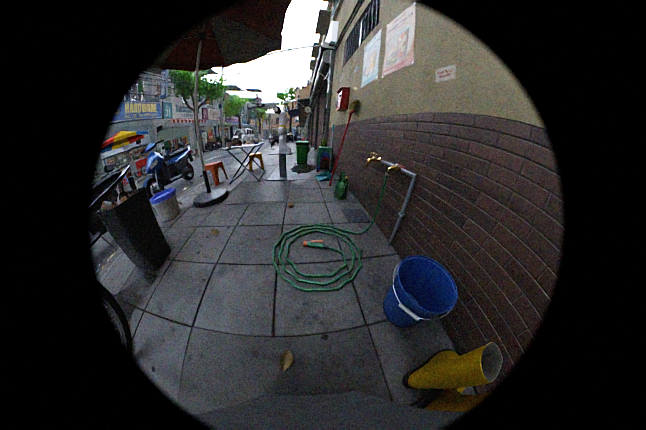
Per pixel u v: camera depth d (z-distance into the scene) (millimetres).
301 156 3051
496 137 238
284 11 388
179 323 351
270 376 305
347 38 1235
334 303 600
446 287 449
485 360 125
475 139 327
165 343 243
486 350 138
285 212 1252
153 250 495
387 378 313
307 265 781
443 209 548
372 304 601
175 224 919
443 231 551
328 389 290
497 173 271
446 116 426
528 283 148
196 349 295
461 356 175
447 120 429
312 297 618
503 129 201
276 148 6763
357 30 980
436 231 594
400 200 879
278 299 587
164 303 384
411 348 404
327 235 1025
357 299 628
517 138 163
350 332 486
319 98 4372
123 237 304
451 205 503
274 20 489
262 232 986
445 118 435
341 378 326
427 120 545
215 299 512
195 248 748
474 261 379
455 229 483
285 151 1921
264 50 988
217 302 503
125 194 318
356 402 164
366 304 601
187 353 263
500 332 189
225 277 628
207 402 142
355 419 89
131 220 333
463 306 389
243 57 1025
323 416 109
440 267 504
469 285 384
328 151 2386
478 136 310
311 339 453
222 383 229
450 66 277
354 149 1617
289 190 1694
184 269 592
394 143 868
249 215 1158
